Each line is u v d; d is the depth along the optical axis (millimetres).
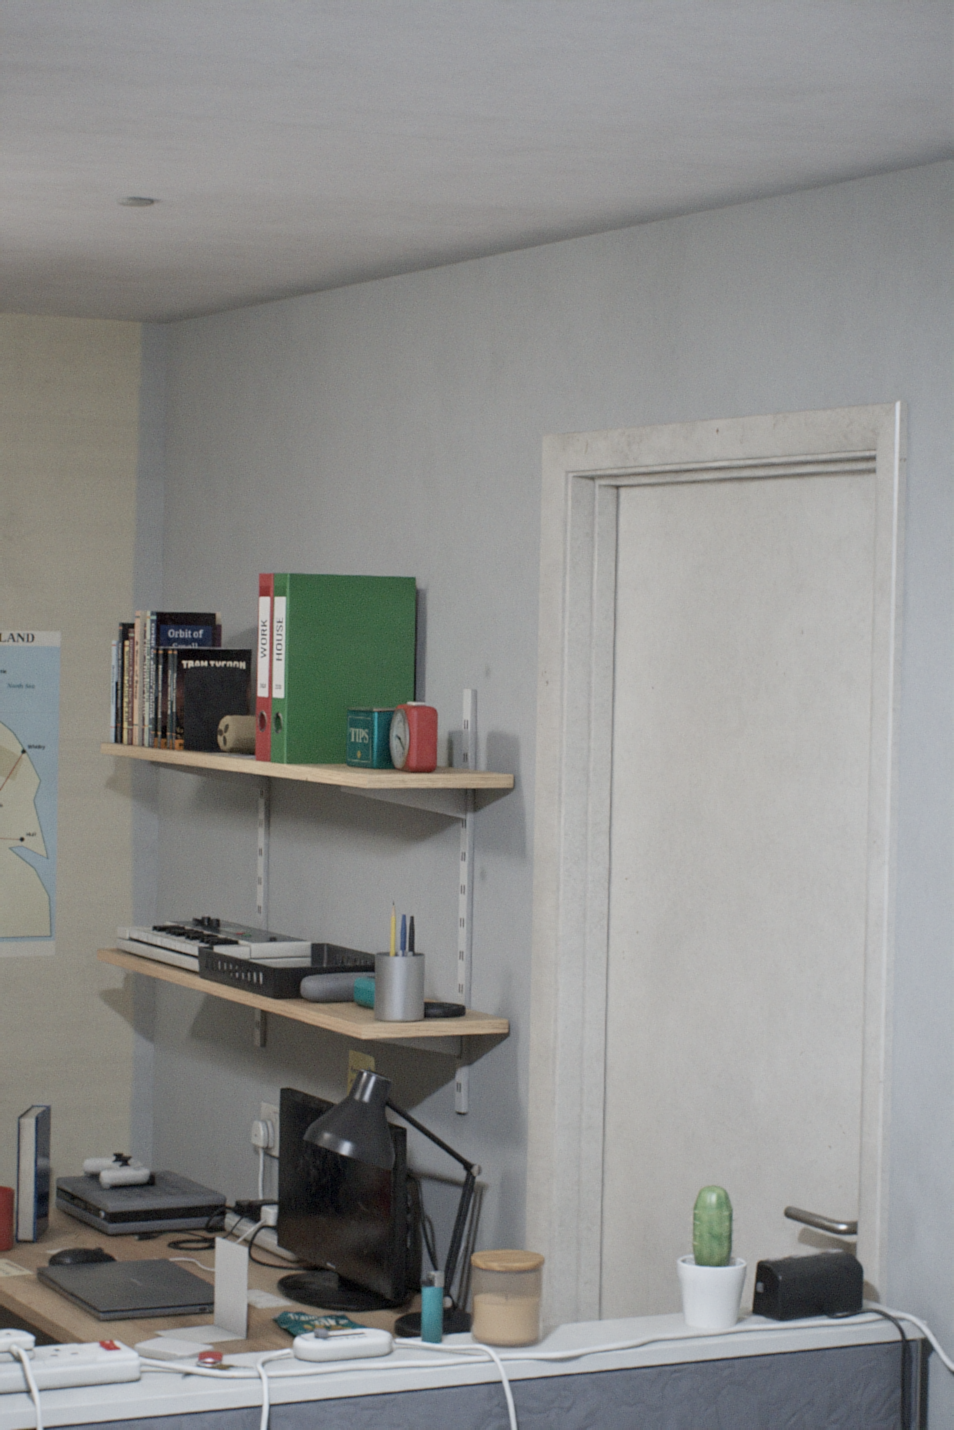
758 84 3195
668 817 4380
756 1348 3551
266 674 4839
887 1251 3773
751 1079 4182
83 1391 3239
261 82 3244
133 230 4497
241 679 5259
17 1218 5209
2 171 3929
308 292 5289
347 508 5169
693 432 4158
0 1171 5806
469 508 4774
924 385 3715
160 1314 4675
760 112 3366
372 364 5086
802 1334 3578
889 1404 3636
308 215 4292
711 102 3309
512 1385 3411
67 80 3256
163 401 5899
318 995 4761
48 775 5821
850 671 3978
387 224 4371
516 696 4634
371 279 5070
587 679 4512
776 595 4134
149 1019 5929
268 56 3094
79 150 3740
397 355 5003
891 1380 3636
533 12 2846
